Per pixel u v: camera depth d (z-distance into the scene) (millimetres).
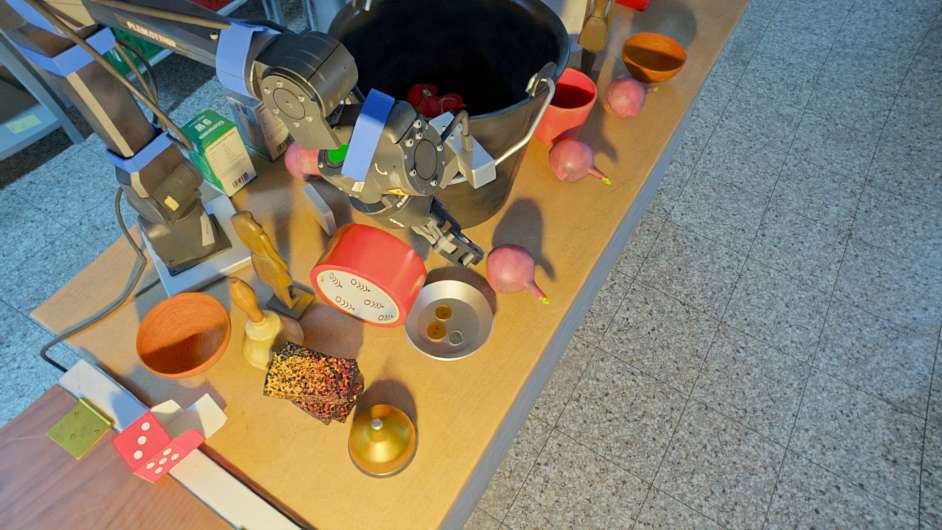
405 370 741
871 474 1523
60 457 654
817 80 2456
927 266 1906
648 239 1960
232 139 840
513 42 811
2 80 2309
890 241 1965
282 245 851
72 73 558
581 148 874
